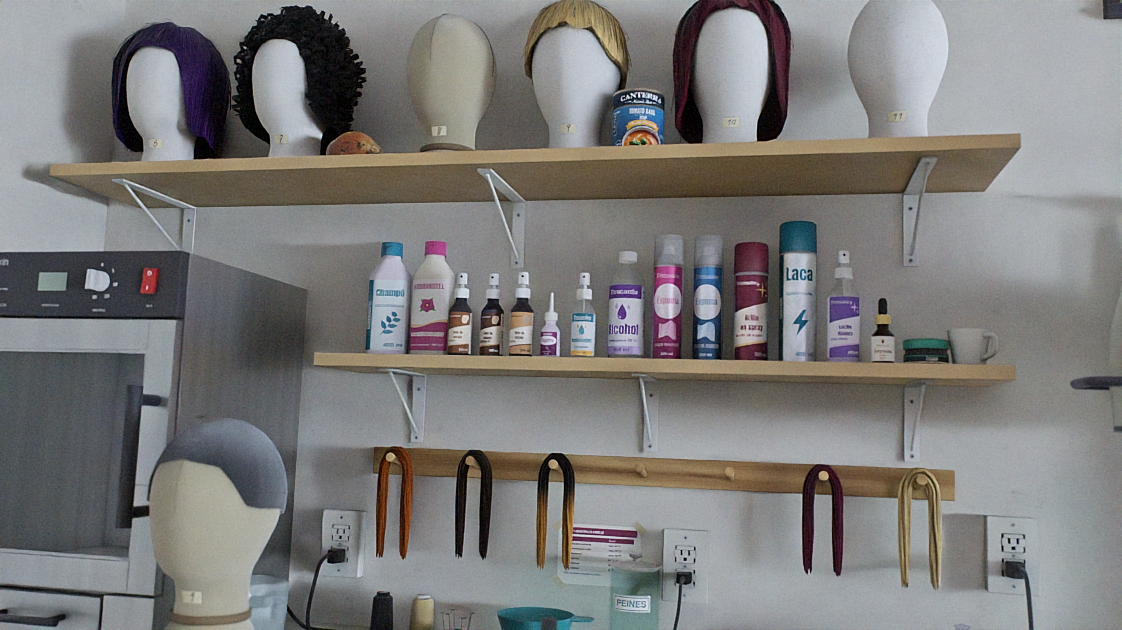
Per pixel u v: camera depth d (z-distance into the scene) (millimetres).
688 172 1593
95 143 2004
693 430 1714
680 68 1601
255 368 1660
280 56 1730
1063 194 1624
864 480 1623
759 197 1737
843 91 1726
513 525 1766
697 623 1673
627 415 1743
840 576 1631
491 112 1872
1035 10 1669
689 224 1759
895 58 1489
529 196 1796
